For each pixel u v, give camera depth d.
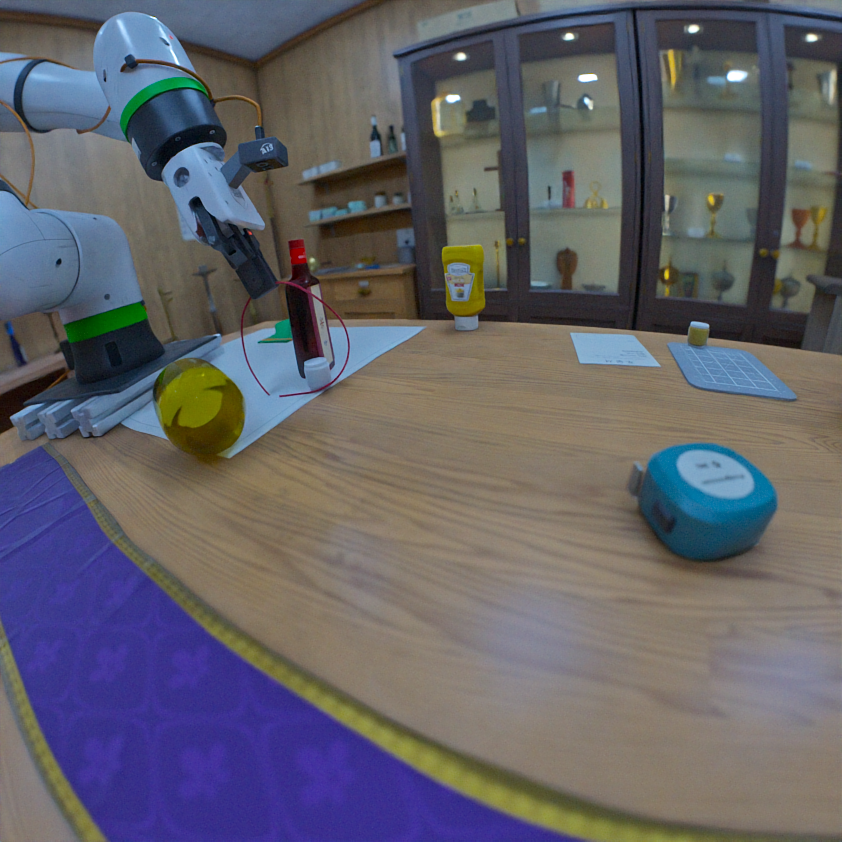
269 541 0.194
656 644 0.117
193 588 0.161
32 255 0.237
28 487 0.242
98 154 1.310
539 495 0.215
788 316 1.109
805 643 0.094
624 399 0.321
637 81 1.104
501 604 0.149
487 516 0.203
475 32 1.137
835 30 0.521
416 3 1.440
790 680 0.084
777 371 0.349
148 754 0.080
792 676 0.085
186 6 1.157
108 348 0.414
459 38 1.181
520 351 0.477
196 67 1.621
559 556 0.169
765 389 0.303
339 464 0.266
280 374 0.477
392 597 0.157
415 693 0.114
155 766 0.077
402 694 0.114
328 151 2.131
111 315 0.403
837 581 0.111
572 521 0.191
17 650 0.102
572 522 0.190
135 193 1.573
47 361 1.093
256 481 0.251
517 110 1.256
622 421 0.285
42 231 0.250
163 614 0.140
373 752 0.091
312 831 0.067
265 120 2.201
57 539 0.182
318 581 0.167
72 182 1.236
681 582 0.141
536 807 0.071
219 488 0.245
